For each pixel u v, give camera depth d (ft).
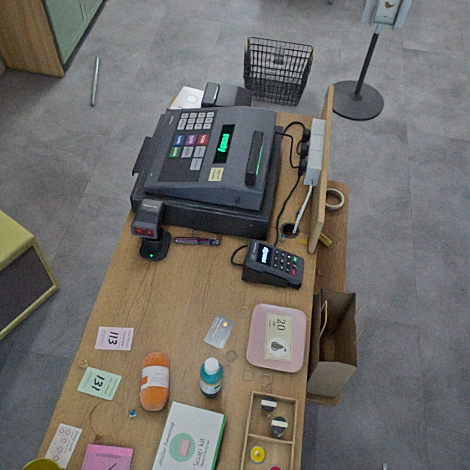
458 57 11.968
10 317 7.149
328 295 4.553
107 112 10.172
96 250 8.209
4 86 10.443
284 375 4.071
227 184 4.414
